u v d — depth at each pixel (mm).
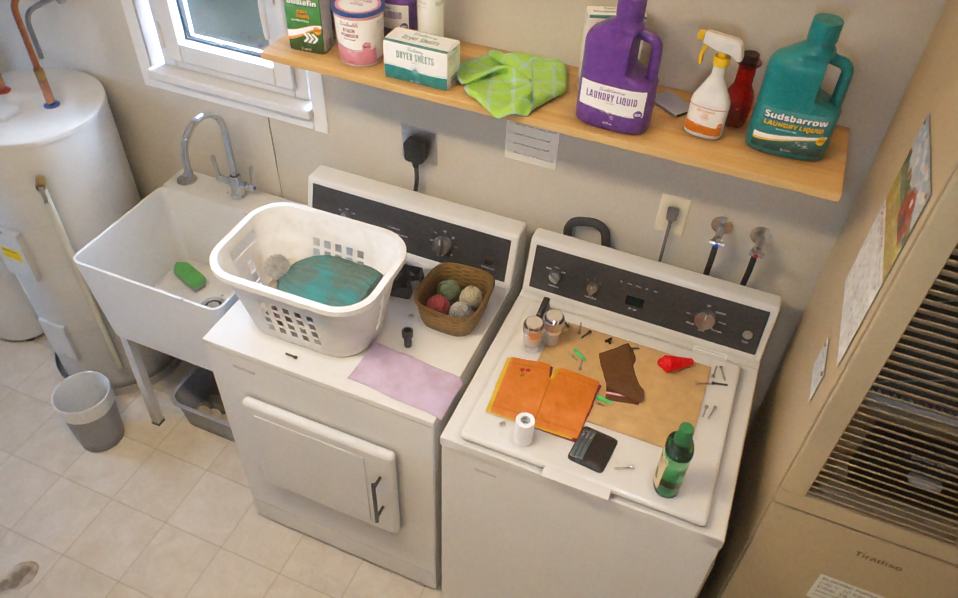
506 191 2232
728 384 1964
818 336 1736
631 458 1792
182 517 2671
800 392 1743
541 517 1914
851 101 1691
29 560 2541
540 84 1778
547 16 1841
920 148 1308
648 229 2122
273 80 2315
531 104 1748
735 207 1972
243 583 2509
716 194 1970
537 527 1952
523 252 2251
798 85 1518
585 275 2133
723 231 1967
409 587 2517
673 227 2081
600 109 1656
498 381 1941
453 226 2205
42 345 3216
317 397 2014
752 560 1849
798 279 2036
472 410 1883
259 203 2569
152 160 2778
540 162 2118
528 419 1780
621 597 2011
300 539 2626
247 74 2340
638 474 1761
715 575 2184
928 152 1245
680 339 2108
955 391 1324
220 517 2675
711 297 2025
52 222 2472
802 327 2008
